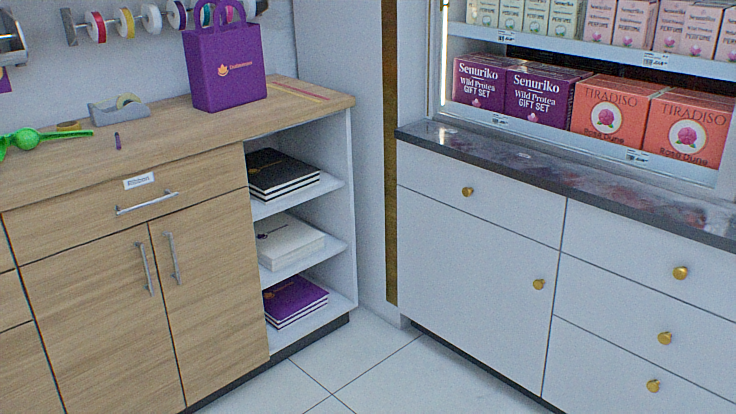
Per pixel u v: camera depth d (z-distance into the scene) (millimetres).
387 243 2142
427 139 1794
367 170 2094
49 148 1519
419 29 1830
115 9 1661
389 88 1880
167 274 1611
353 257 2135
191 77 1741
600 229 1469
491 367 1921
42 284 1391
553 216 1558
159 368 1688
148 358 1653
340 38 1976
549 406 1885
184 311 1686
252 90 1820
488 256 1774
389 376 2043
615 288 1491
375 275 2261
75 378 1521
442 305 2000
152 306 1610
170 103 1839
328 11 1977
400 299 2162
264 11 2029
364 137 2048
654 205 1381
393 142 1947
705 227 1286
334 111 1822
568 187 1484
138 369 1642
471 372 2051
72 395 1530
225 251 1719
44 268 1382
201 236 1648
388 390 1985
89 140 1565
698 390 1414
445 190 1817
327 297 2194
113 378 1597
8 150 1514
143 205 1462
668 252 1359
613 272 1488
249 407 1932
